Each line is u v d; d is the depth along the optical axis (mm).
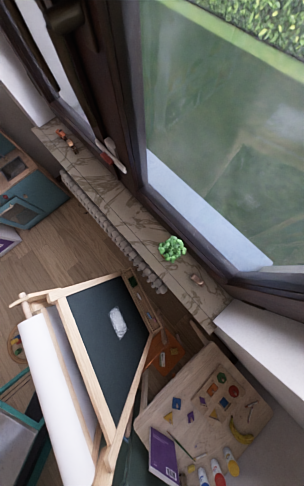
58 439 318
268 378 384
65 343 535
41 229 1663
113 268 1519
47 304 535
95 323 584
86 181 713
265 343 329
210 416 802
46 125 811
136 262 774
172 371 1282
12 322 1442
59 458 310
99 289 731
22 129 1202
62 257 1573
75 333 477
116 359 578
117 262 1532
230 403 809
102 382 472
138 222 650
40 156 1446
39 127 811
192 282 579
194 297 566
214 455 767
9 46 562
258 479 674
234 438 779
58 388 355
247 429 786
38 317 402
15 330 1413
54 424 324
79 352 454
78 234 1627
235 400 808
